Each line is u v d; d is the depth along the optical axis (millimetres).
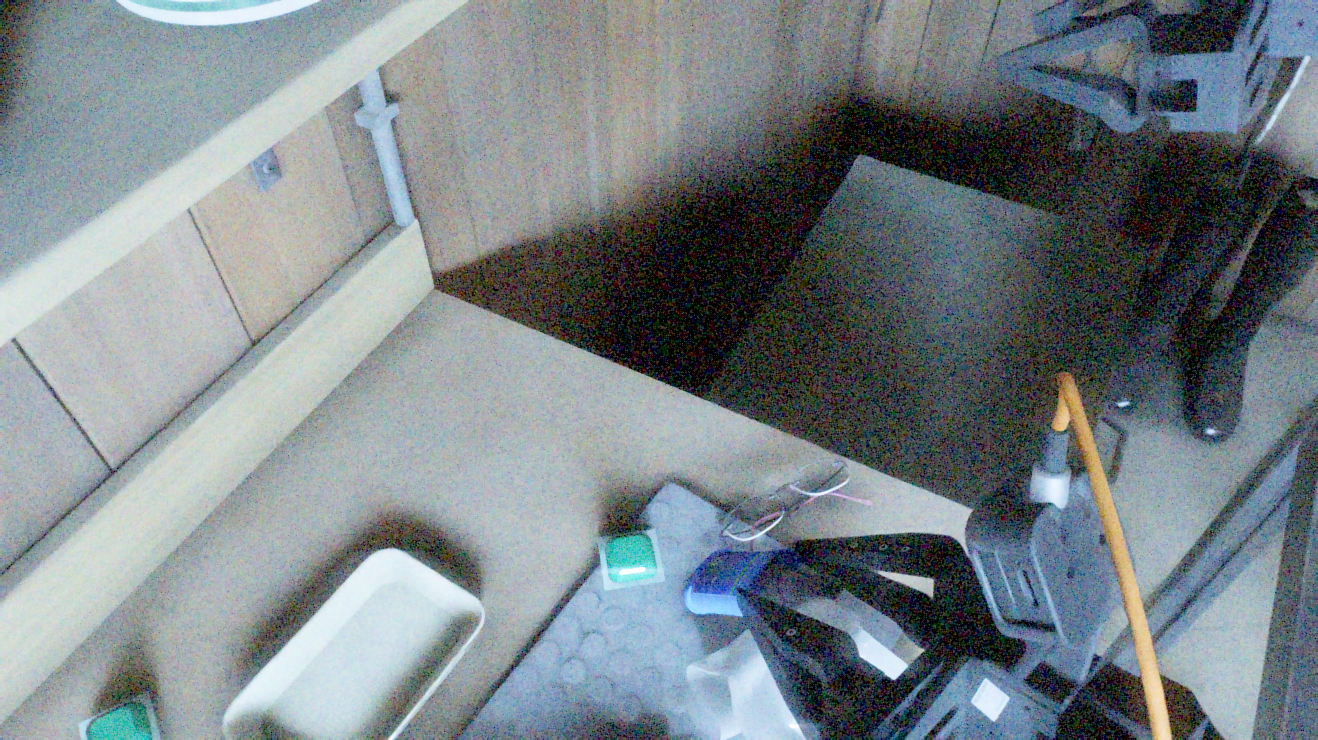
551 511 771
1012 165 2242
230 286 729
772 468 799
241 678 678
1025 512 292
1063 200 2240
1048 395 1317
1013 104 2139
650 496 780
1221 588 1001
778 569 433
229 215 702
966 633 374
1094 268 1488
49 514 655
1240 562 964
